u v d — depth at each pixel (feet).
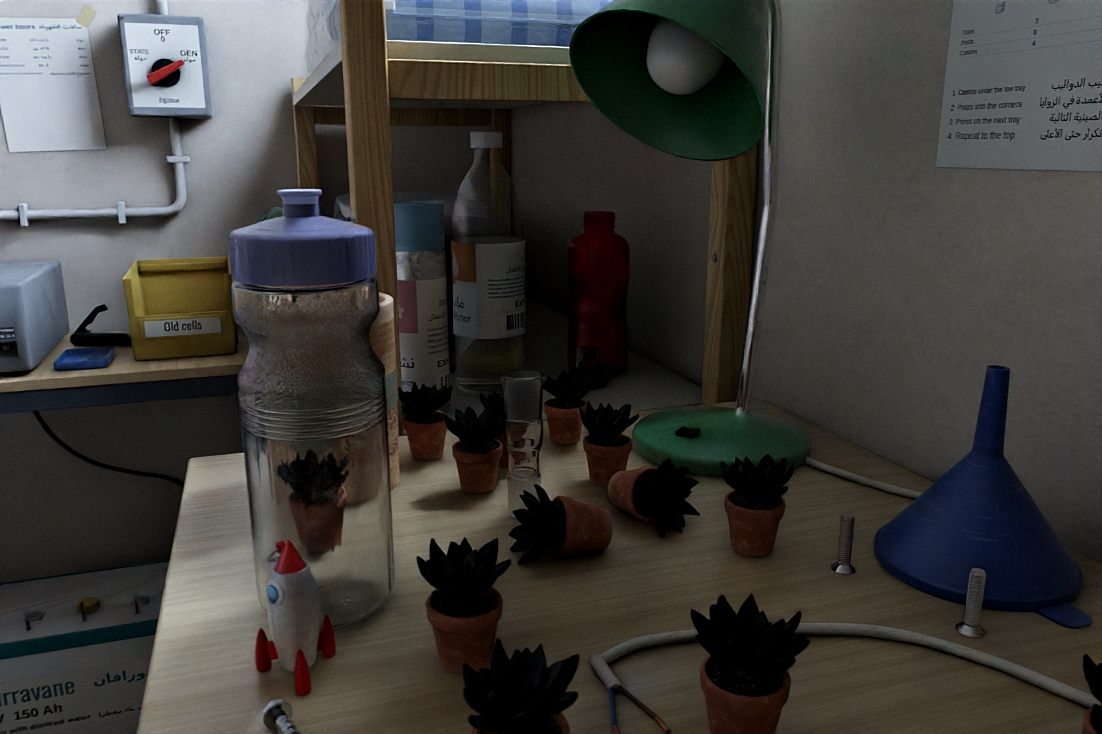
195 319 4.247
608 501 2.049
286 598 1.307
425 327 2.810
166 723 1.257
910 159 2.174
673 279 3.470
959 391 2.082
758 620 1.214
